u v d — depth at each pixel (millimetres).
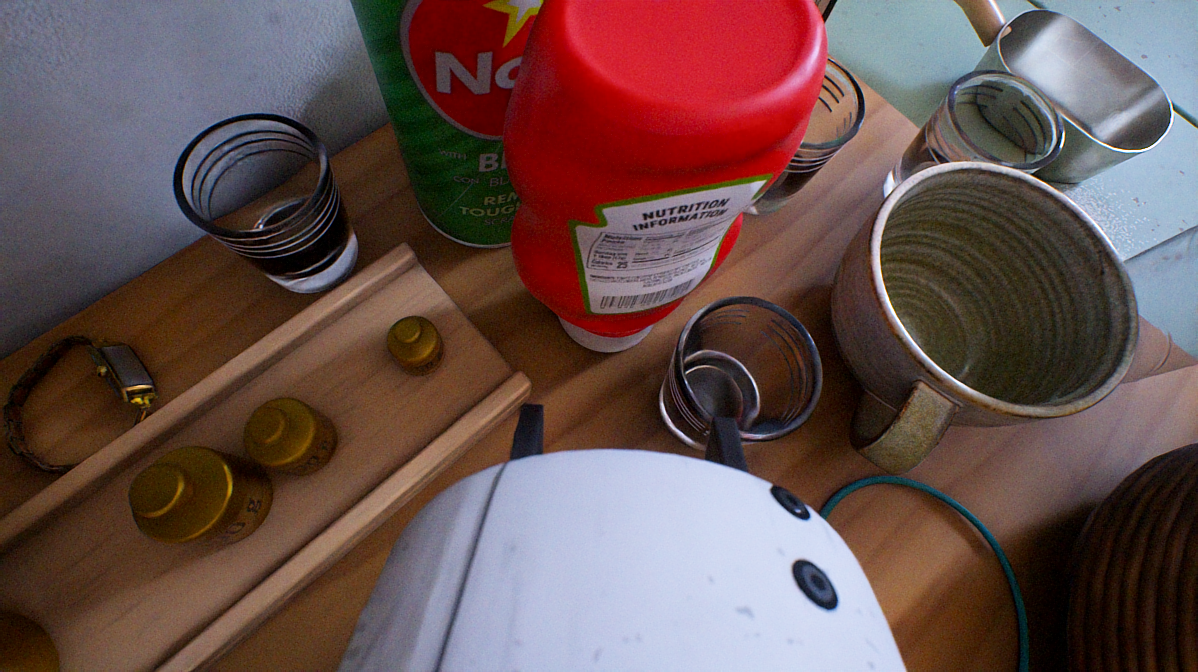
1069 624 212
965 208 248
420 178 231
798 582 71
